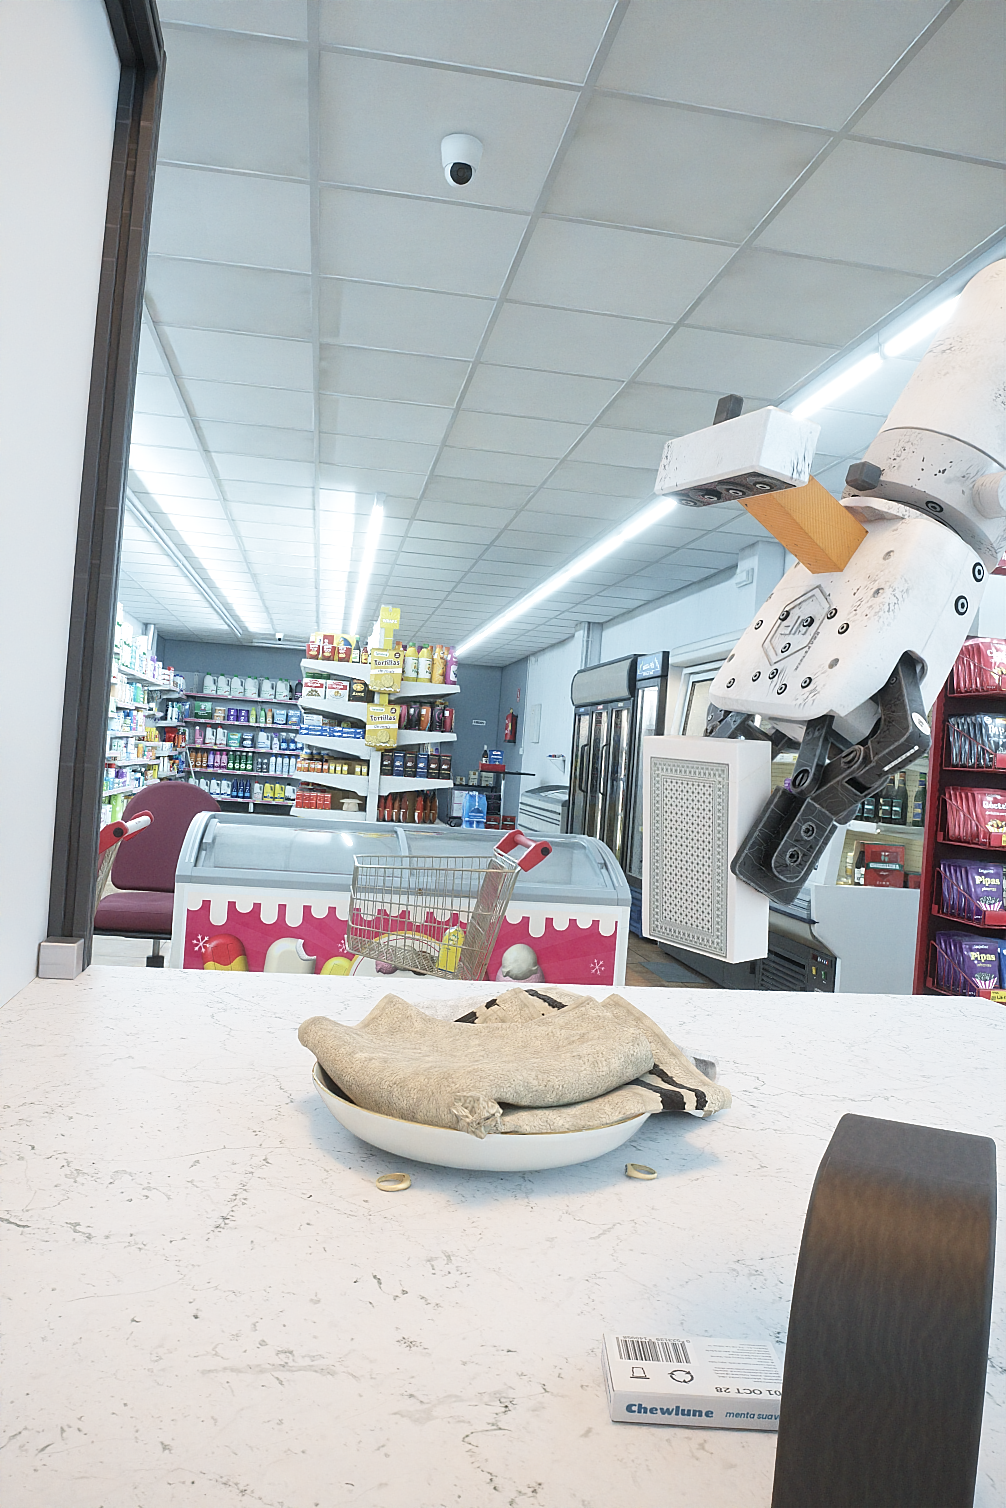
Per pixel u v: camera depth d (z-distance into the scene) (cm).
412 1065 69.1
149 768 1402.4
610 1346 45.3
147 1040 91.3
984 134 246.5
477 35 226.3
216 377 459.2
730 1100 71.3
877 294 335.1
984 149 252.4
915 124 245.2
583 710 907.8
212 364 443.2
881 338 359.0
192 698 1729.5
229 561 936.7
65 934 115.6
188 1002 105.6
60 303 99.7
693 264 325.0
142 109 115.8
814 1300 29.3
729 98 241.6
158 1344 45.3
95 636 115.2
